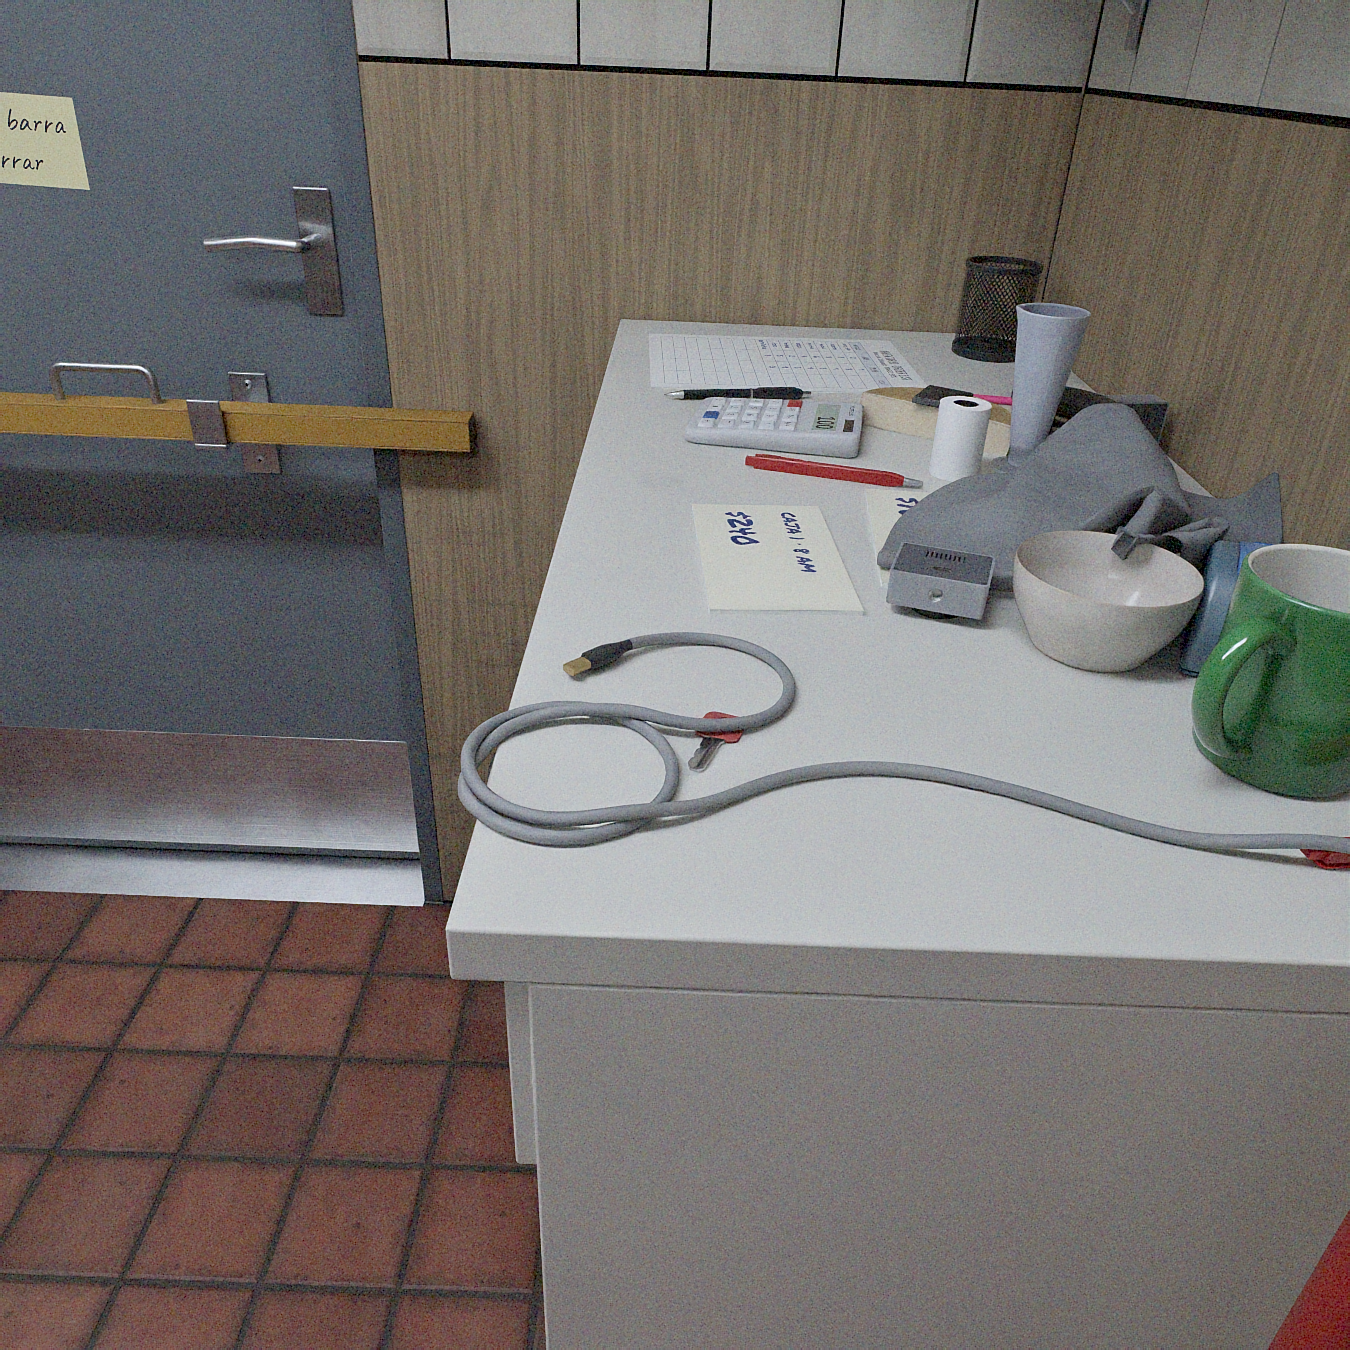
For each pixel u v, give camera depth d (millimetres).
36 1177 1329
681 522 745
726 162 1195
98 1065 1473
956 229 1228
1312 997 411
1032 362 810
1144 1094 442
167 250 1339
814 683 564
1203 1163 465
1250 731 486
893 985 411
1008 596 663
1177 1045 426
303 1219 1294
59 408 1302
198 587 1582
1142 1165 466
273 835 1822
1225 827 471
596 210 1223
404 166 1202
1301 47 740
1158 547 613
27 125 1268
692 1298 525
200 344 1398
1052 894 429
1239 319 810
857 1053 431
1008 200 1211
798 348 1181
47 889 1764
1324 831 471
